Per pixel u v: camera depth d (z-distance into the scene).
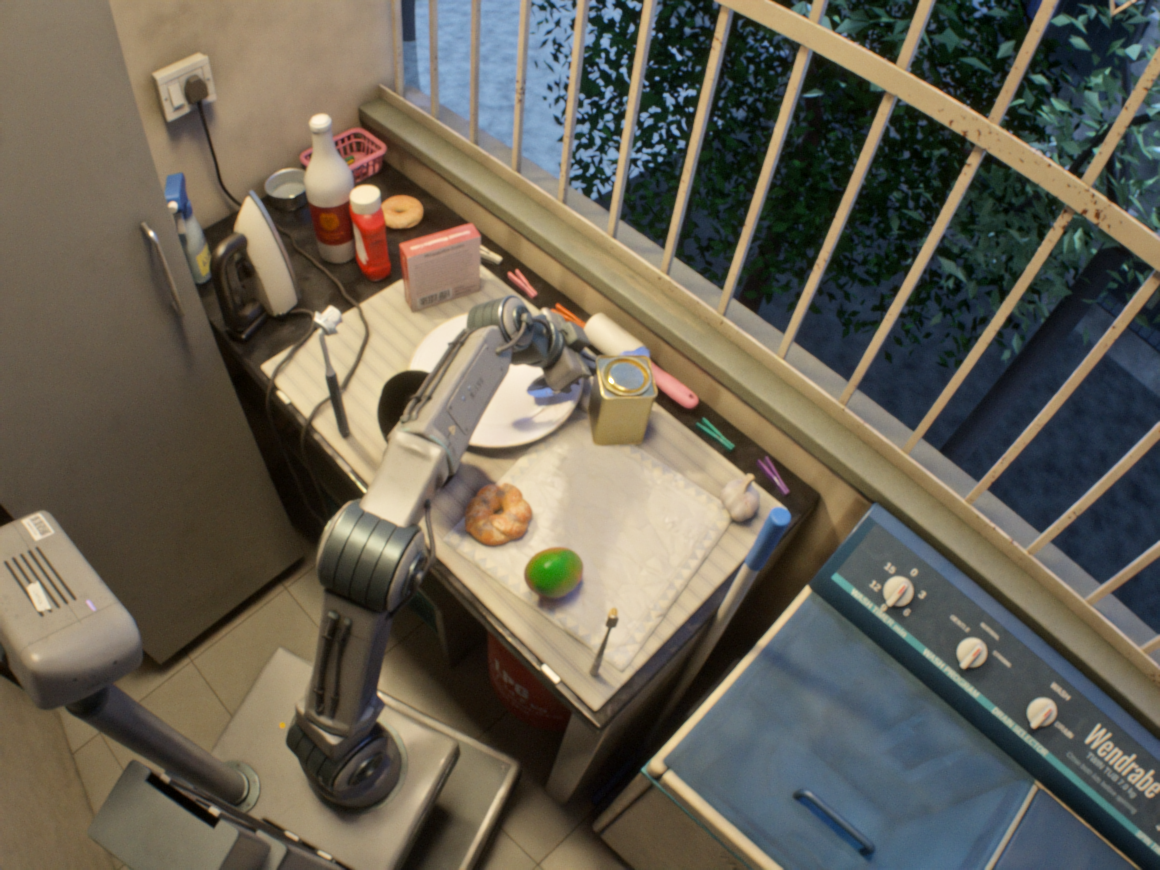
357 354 1.225
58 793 1.343
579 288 1.322
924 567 1.014
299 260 1.355
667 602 1.029
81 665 0.515
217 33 1.139
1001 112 0.696
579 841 1.593
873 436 1.084
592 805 1.643
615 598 1.026
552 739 1.725
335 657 0.833
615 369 1.105
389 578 0.747
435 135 1.440
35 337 0.927
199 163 1.286
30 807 1.186
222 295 1.140
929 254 0.860
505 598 1.013
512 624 0.993
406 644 1.824
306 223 1.414
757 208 1.012
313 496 2.030
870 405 1.146
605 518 1.095
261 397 1.685
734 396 1.191
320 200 1.232
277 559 1.769
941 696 1.030
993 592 0.993
